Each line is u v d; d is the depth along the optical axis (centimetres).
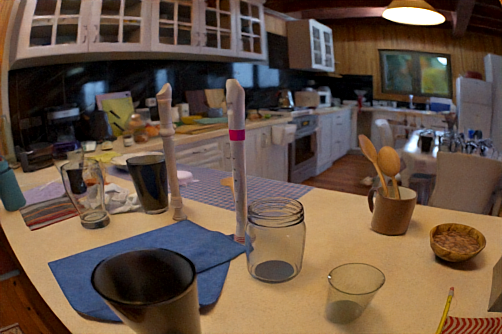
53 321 96.5
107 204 61.2
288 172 275.6
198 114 231.5
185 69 226.5
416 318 25.2
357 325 26.5
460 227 40.3
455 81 338.9
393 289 32.4
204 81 247.2
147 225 56.2
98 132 155.6
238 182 45.5
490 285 26.2
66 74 147.1
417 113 313.4
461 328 19.9
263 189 75.9
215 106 258.2
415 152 166.4
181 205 57.9
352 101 432.4
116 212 60.8
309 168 312.1
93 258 42.2
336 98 475.0
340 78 457.2
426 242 43.4
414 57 370.4
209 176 88.3
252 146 220.3
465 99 298.2
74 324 25.2
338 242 47.6
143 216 60.5
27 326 84.5
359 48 416.5
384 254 41.9
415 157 158.6
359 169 356.6
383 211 47.3
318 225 54.7
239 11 211.2
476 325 19.0
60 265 38.5
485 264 31.9
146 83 200.0
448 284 30.2
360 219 55.8
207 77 248.9
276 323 28.7
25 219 53.6
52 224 54.1
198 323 22.3
